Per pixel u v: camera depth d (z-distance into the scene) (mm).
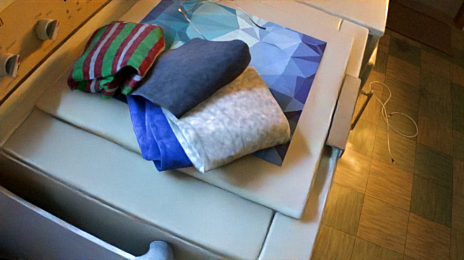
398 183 1868
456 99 2362
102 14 820
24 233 693
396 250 1637
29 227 658
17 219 657
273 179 625
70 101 657
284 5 978
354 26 973
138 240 642
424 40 2708
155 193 600
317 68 808
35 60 670
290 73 785
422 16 2938
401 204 1793
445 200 1847
